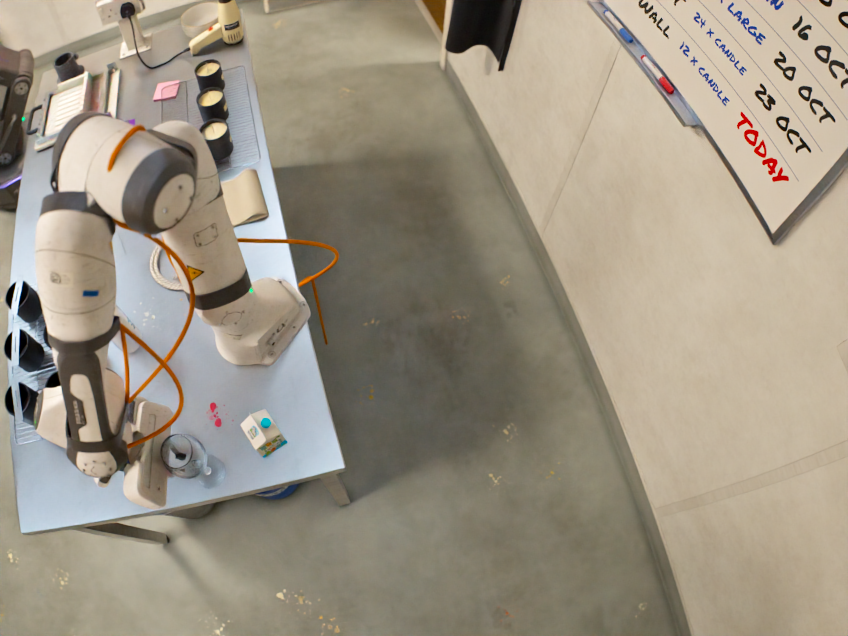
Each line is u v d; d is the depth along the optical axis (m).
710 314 1.351
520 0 1.818
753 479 1.257
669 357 1.594
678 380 1.567
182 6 3.022
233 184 1.396
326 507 1.925
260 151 1.454
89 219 0.566
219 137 1.344
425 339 2.218
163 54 1.641
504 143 2.428
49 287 0.572
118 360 1.186
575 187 1.922
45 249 0.544
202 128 1.366
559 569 1.850
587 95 1.656
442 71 2.886
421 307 2.276
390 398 2.110
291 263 1.310
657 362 1.668
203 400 1.160
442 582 1.824
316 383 1.189
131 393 1.155
